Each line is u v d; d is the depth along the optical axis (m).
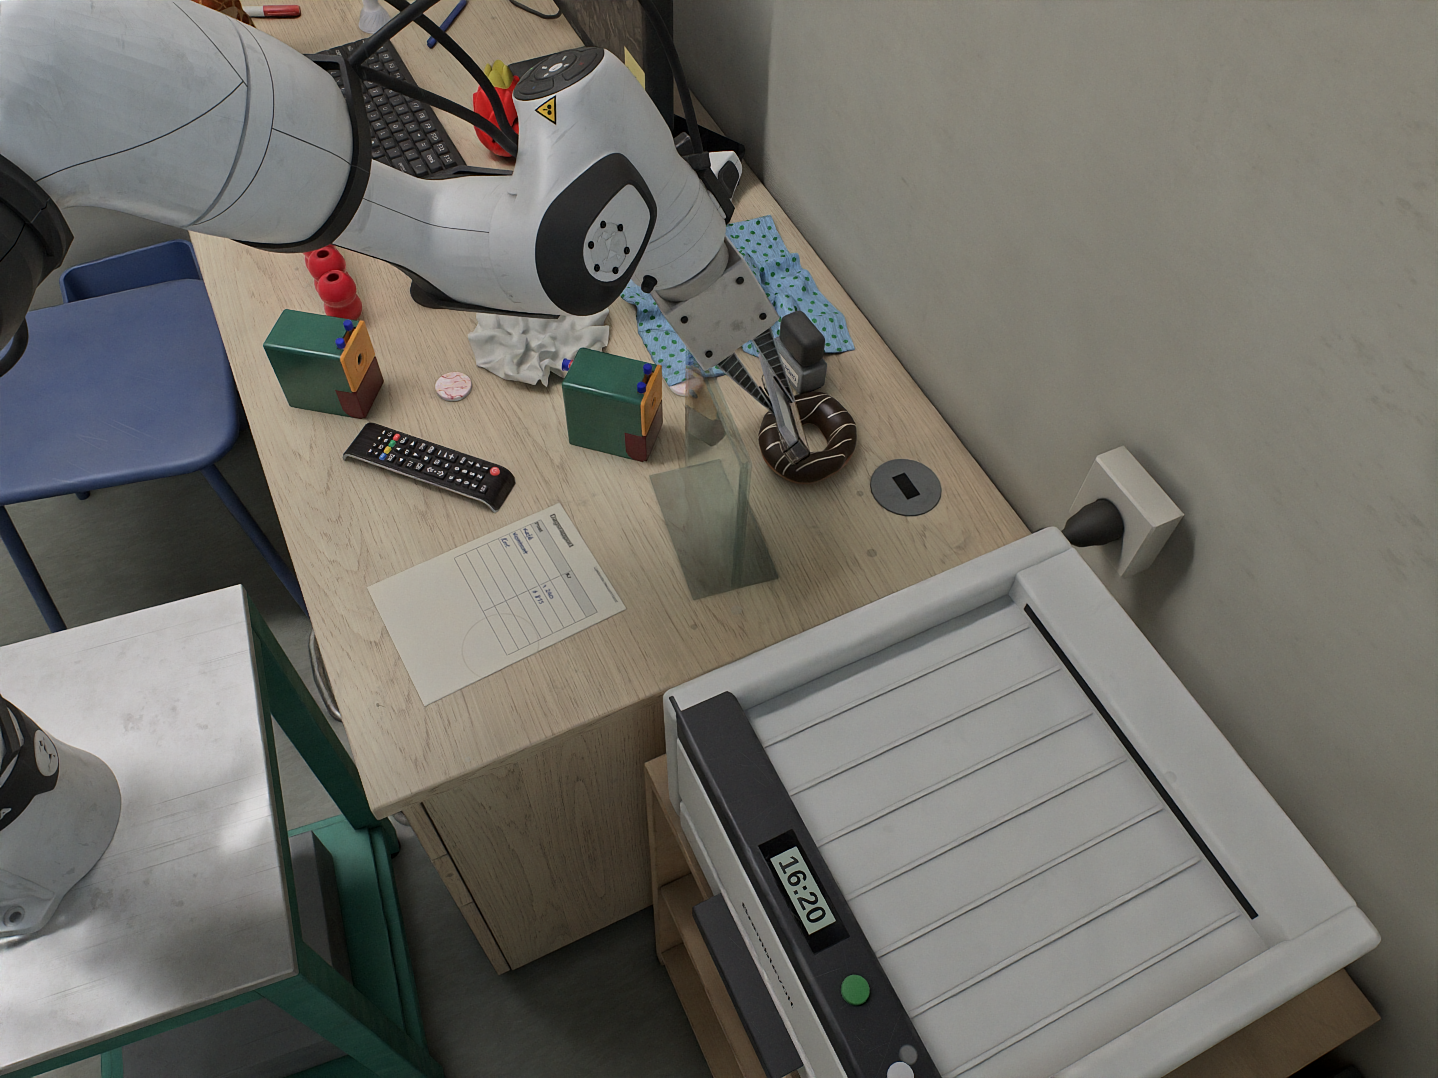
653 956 1.584
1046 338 1.000
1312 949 0.707
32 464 1.493
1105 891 0.756
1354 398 0.719
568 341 1.251
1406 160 0.630
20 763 0.819
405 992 1.418
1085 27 0.822
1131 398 0.921
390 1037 1.181
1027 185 0.949
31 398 1.559
